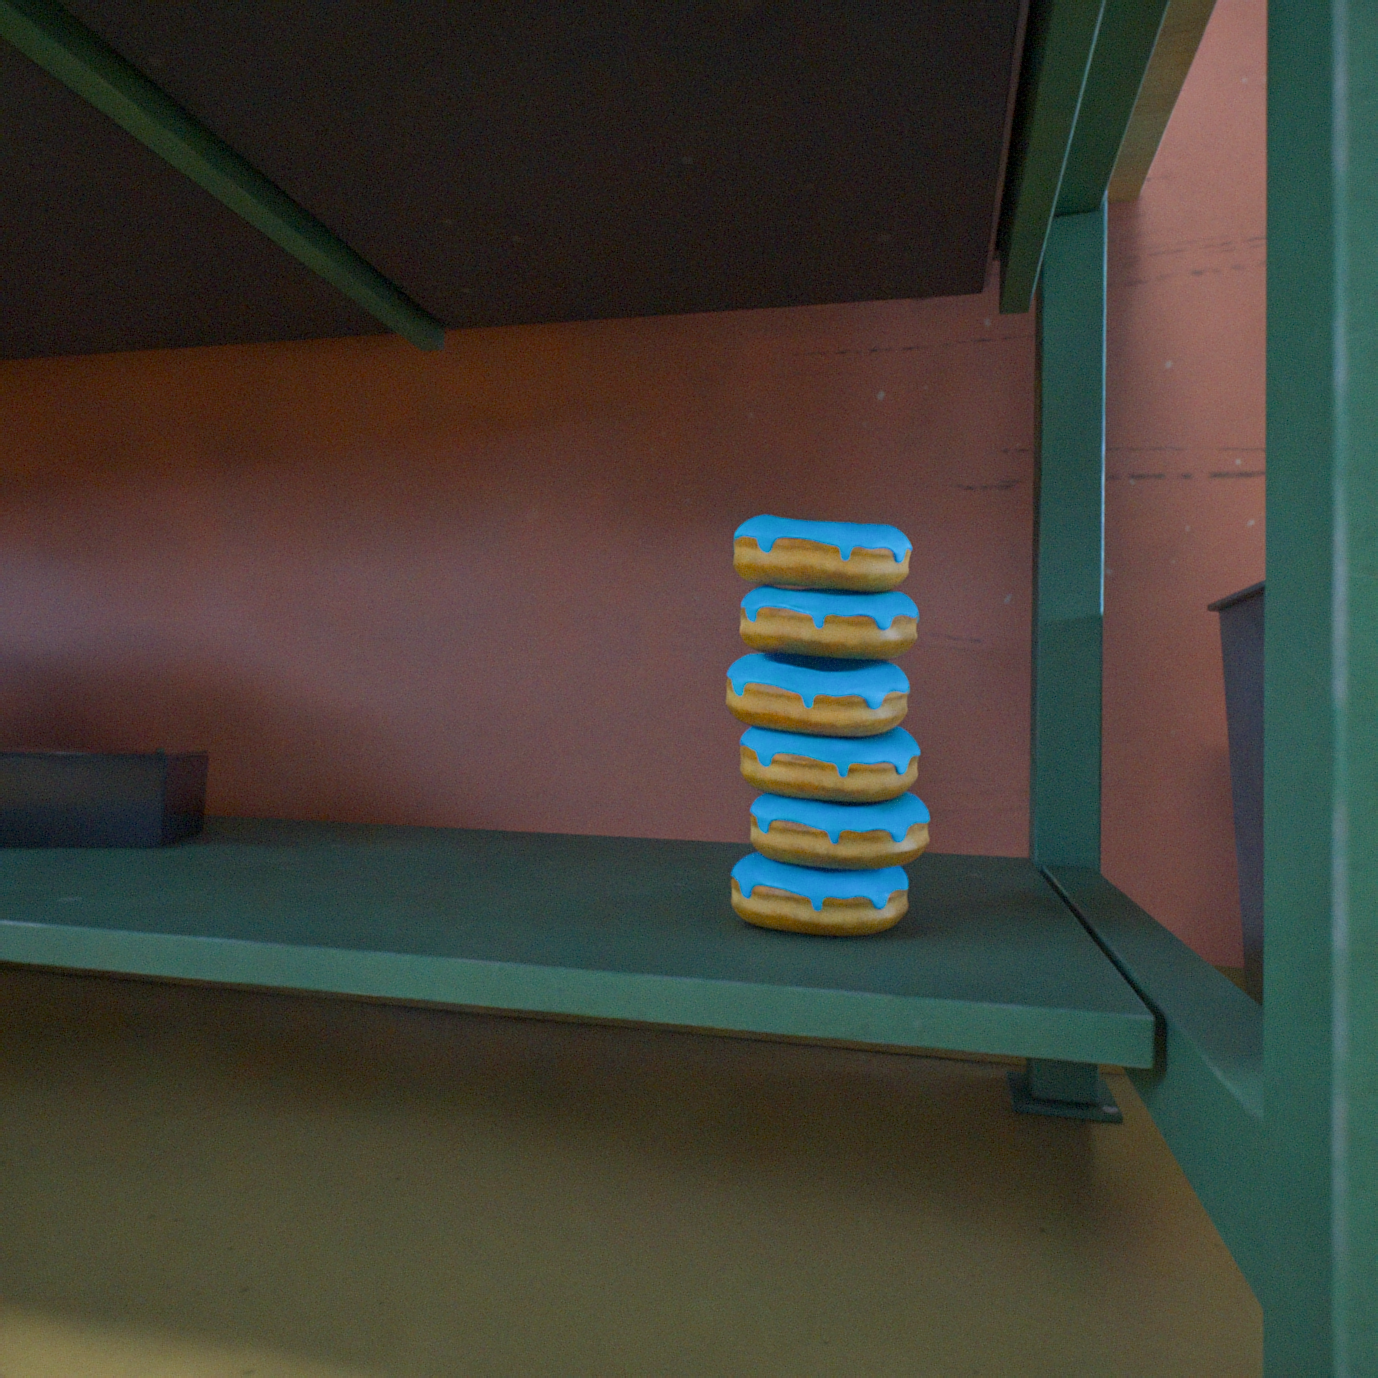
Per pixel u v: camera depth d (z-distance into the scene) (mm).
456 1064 866
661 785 983
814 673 485
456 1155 686
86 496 1149
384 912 541
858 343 959
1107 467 904
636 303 867
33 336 980
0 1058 852
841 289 829
